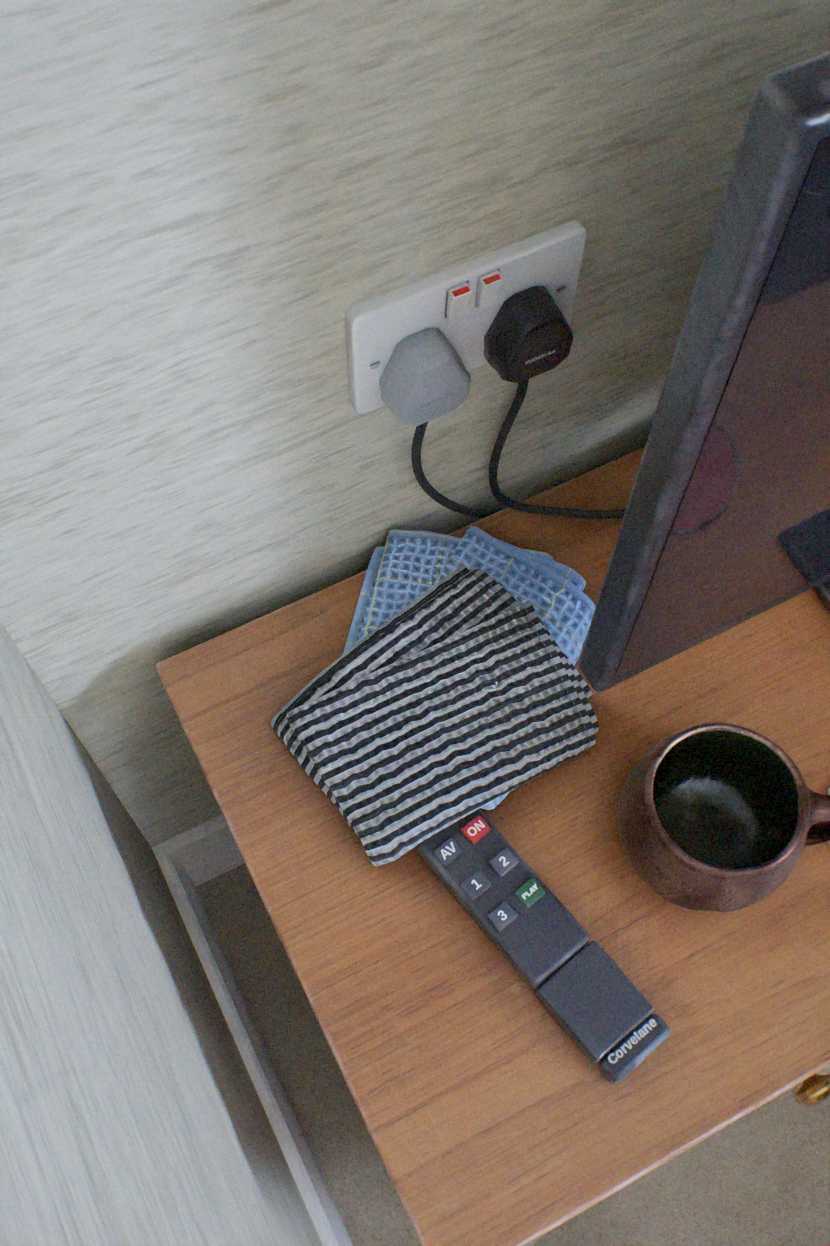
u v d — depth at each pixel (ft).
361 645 2.599
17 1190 0.818
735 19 1.963
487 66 1.795
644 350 2.710
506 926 2.350
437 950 2.396
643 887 2.455
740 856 2.460
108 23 1.452
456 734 2.457
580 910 2.433
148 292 1.849
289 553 2.708
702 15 1.919
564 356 2.350
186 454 2.229
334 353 2.190
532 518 2.845
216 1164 1.896
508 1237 2.169
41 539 2.233
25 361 1.846
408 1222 3.705
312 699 2.519
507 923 2.344
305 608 2.735
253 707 2.627
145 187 1.681
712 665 2.677
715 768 2.512
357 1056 2.306
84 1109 1.139
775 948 2.401
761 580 2.322
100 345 1.893
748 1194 3.744
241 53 1.576
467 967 2.382
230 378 2.110
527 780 2.458
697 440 1.660
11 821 1.464
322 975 2.374
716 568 2.137
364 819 2.422
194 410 2.135
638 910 2.434
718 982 2.371
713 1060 2.306
